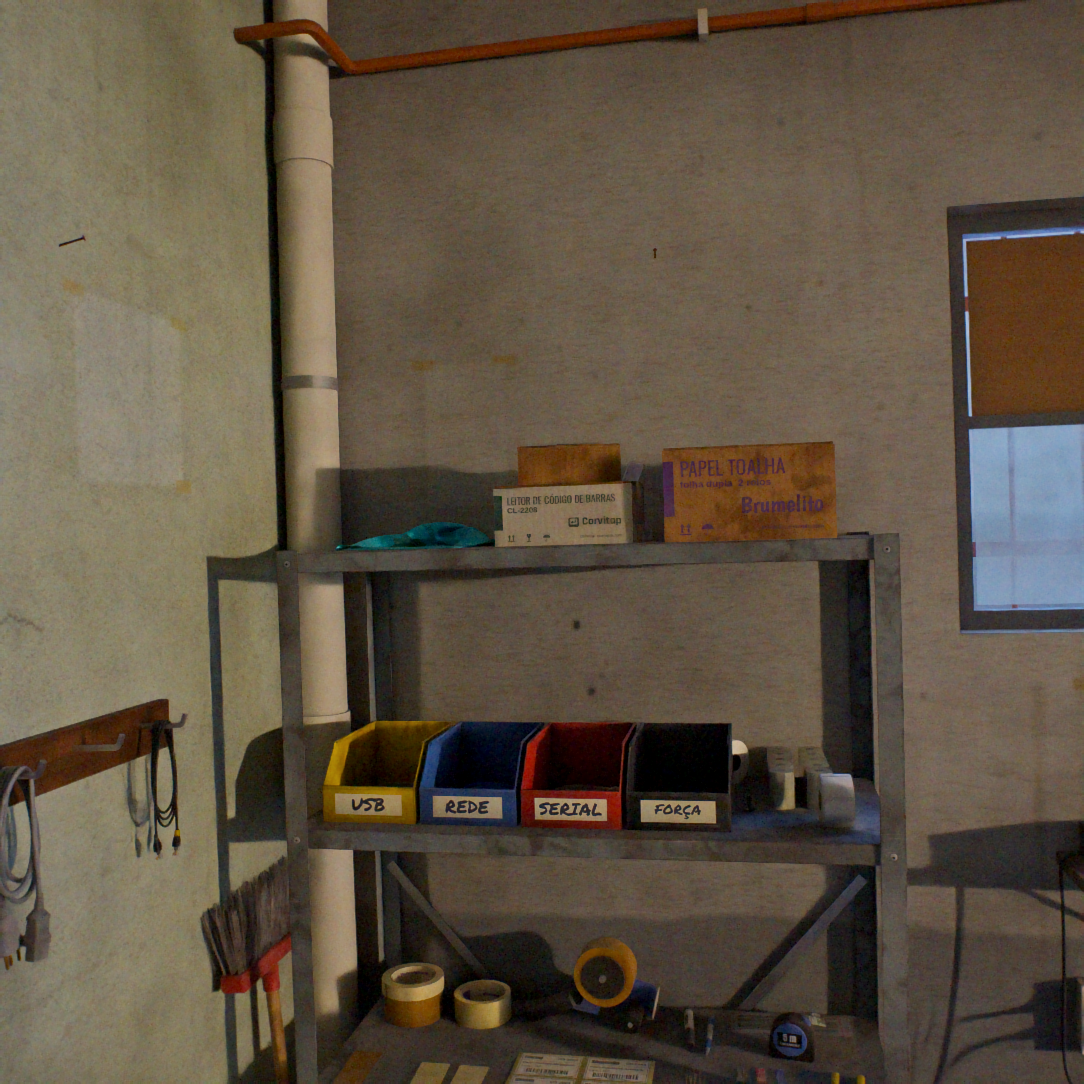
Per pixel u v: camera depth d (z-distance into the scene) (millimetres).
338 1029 1898
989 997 1772
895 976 1410
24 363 1249
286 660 1577
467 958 1938
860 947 1803
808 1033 1643
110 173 1431
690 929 1871
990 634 1764
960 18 1756
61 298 1321
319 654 1888
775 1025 1662
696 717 1864
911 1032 1798
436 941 1966
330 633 1898
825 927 1811
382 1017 1852
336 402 1929
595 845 1493
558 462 1626
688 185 1851
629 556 1477
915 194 1776
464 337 1936
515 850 1517
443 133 1938
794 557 1433
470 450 1937
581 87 1886
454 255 1938
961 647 1773
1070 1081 1652
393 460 1967
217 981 1652
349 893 1922
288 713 1578
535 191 1906
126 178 1468
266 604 1867
